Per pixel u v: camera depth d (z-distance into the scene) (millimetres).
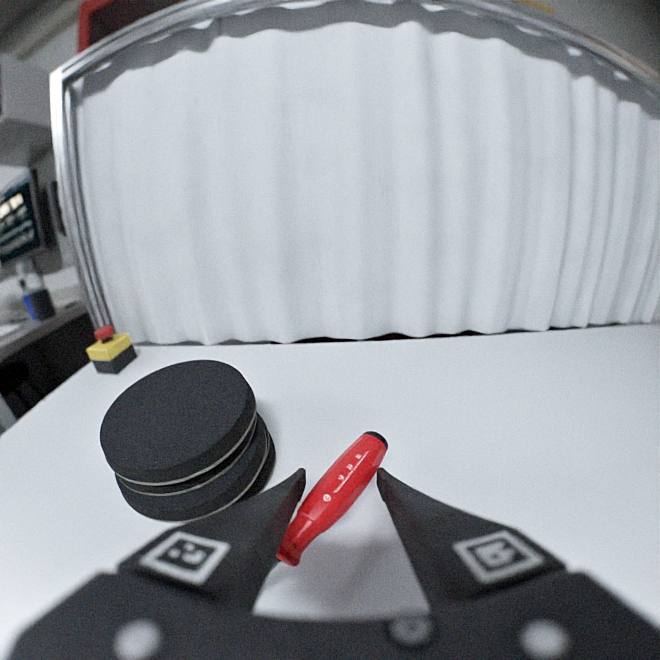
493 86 252
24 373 588
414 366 358
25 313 644
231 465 160
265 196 345
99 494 149
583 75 209
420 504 85
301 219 375
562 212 330
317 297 431
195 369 227
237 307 425
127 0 227
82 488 148
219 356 406
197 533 54
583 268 379
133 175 310
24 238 519
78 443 198
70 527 110
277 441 242
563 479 153
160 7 293
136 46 192
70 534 104
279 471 207
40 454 165
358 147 316
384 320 446
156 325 435
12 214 469
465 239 374
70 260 685
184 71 240
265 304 426
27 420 207
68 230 305
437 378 327
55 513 114
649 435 152
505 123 275
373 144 318
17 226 493
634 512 96
